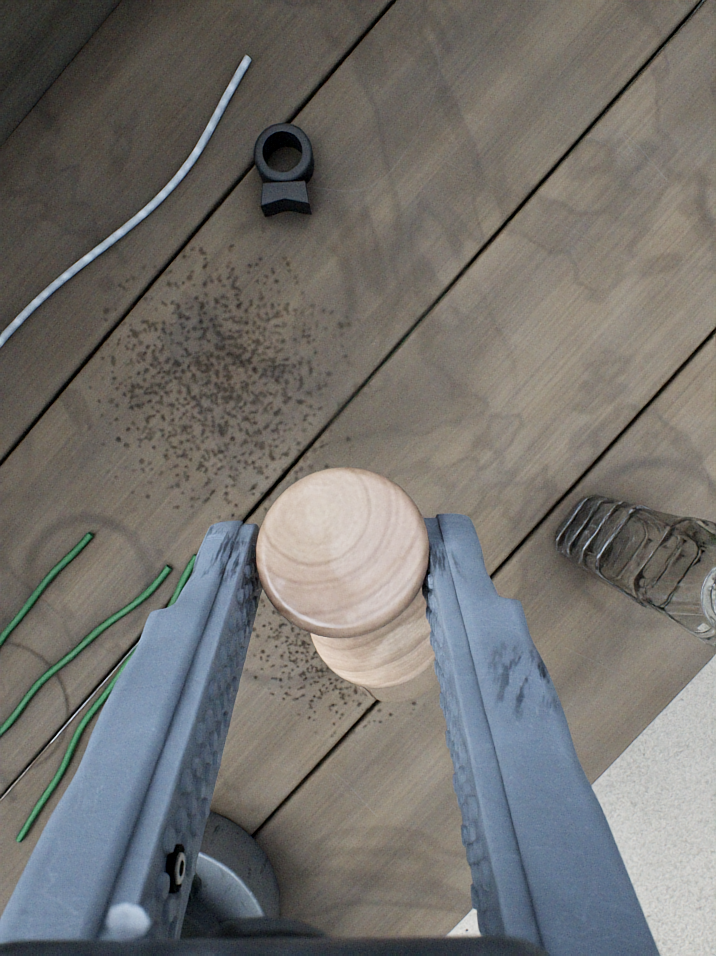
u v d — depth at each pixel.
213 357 0.440
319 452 0.442
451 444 0.440
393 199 0.431
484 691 0.090
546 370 0.436
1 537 0.450
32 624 0.453
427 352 0.437
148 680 0.095
